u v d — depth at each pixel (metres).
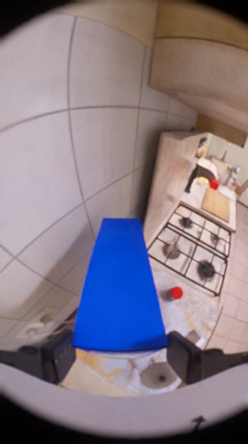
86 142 0.152
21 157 0.088
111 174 0.237
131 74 0.121
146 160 0.325
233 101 0.104
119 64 0.094
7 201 0.093
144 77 0.142
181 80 0.126
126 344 0.059
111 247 0.163
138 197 0.403
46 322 0.201
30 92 0.052
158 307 0.090
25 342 0.161
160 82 0.146
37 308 0.194
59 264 0.221
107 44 0.055
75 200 0.192
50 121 0.093
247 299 1.087
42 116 0.081
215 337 0.818
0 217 0.090
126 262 0.140
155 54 0.101
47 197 0.143
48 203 0.149
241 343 0.647
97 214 0.263
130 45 0.070
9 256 0.113
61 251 0.213
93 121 0.139
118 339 0.063
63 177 0.151
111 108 0.146
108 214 0.301
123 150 0.228
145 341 0.062
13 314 0.126
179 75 0.120
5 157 0.072
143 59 0.107
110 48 0.063
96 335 0.063
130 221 0.232
